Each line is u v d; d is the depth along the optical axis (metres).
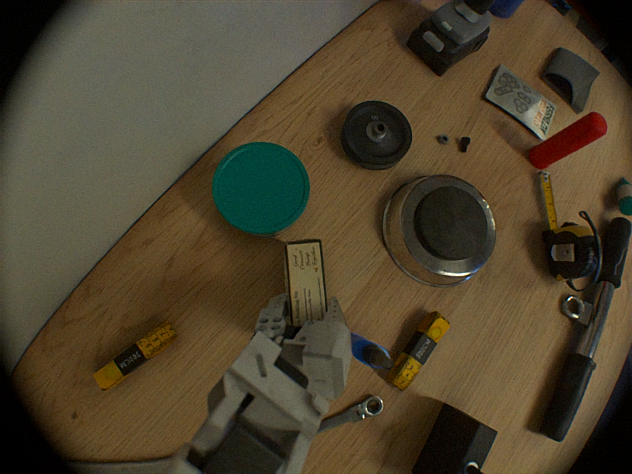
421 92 0.432
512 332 0.372
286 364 0.182
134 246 0.334
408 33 0.456
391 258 0.372
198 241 0.345
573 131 0.353
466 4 0.385
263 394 0.153
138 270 0.329
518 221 0.408
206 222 0.351
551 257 0.391
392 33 0.451
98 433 0.285
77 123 0.194
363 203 0.382
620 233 0.395
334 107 0.407
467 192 0.359
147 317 0.320
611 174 0.458
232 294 0.338
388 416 0.331
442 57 0.416
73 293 0.314
